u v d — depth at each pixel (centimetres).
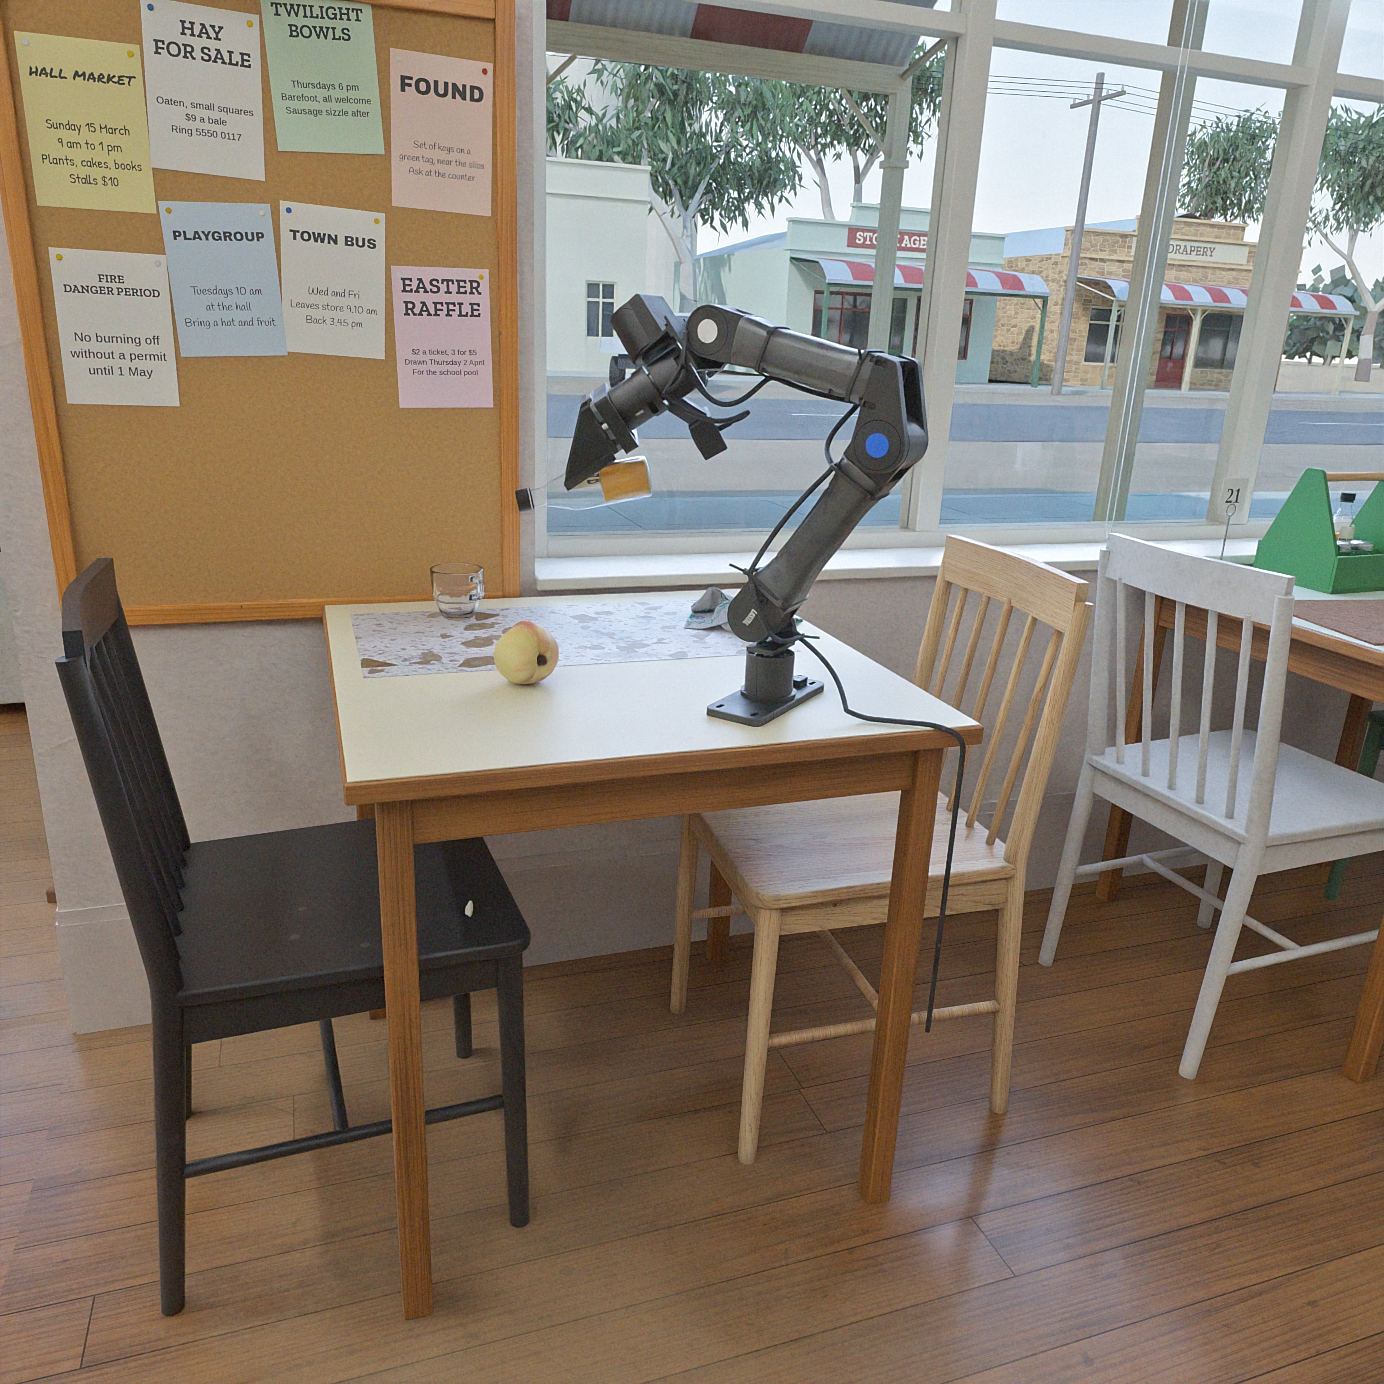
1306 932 236.9
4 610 319.9
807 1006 203.3
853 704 138.5
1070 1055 192.4
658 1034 193.3
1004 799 165.6
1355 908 248.2
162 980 121.5
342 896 144.8
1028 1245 151.3
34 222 149.5
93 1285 139.0
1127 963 222.0
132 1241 145.8
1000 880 162.4
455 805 117.7
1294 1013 207.5
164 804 147.4
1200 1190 162.6
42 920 220.9
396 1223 150.5
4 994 196.8
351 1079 178.6
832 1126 172.6
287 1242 146.7
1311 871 265.2
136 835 116.8
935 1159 166.5
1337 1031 202.5
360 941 134.5
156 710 175.5
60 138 147.5
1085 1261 149.1
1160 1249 151.6
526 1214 150.6
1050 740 156.2
